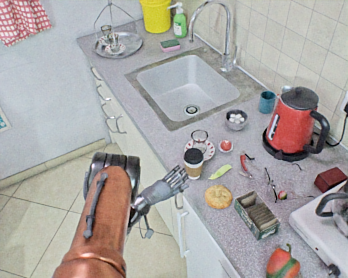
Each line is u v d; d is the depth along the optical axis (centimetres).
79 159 239.6
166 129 126.8
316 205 91.2
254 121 127.0
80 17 179.2
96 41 177.5
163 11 175.1
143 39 179.4
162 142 121.9
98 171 55.9
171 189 87.0
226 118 125.9
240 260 88.3
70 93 205.8
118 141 219.2
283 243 90.9
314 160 111.4
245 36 140.9
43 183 225.5
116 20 190.6
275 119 107.4
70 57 190.8
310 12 105.8
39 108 201.5
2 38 157.4
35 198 216.9
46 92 197.1
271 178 107.1
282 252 81.6
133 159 58.8
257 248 90.4
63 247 190.5
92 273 35.7
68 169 233.3
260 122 126.4
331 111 114.0
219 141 120.5
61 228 199.6
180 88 173.4
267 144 116.0
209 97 166.2
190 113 158.4
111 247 40.2
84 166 234.4
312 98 100.7
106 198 48.1
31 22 159.0
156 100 167.3
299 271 85.2
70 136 227.0
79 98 211.4
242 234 93.6
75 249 39.1
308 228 86.5
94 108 222.3
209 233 100.5
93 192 49.8
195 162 100.9
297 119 101.1
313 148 105.5
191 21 126.8
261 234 89.7
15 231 200.0
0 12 148.9
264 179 107.0
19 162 219.4
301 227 87.9
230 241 92.3
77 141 233.0
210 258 109.1
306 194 101.9
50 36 177.5
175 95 169.3
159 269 177.8
